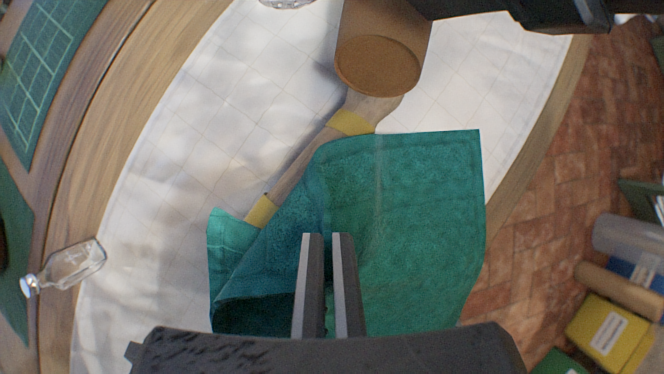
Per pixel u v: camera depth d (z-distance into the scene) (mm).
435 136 220
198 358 51
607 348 818
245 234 152
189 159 216
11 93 181
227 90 210
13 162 198
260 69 210
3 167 195
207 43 203
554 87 224
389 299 225
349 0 136
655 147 1073
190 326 235
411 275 213
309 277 93
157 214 220
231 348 55
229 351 54
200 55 205
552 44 217
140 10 193
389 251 216
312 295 85
